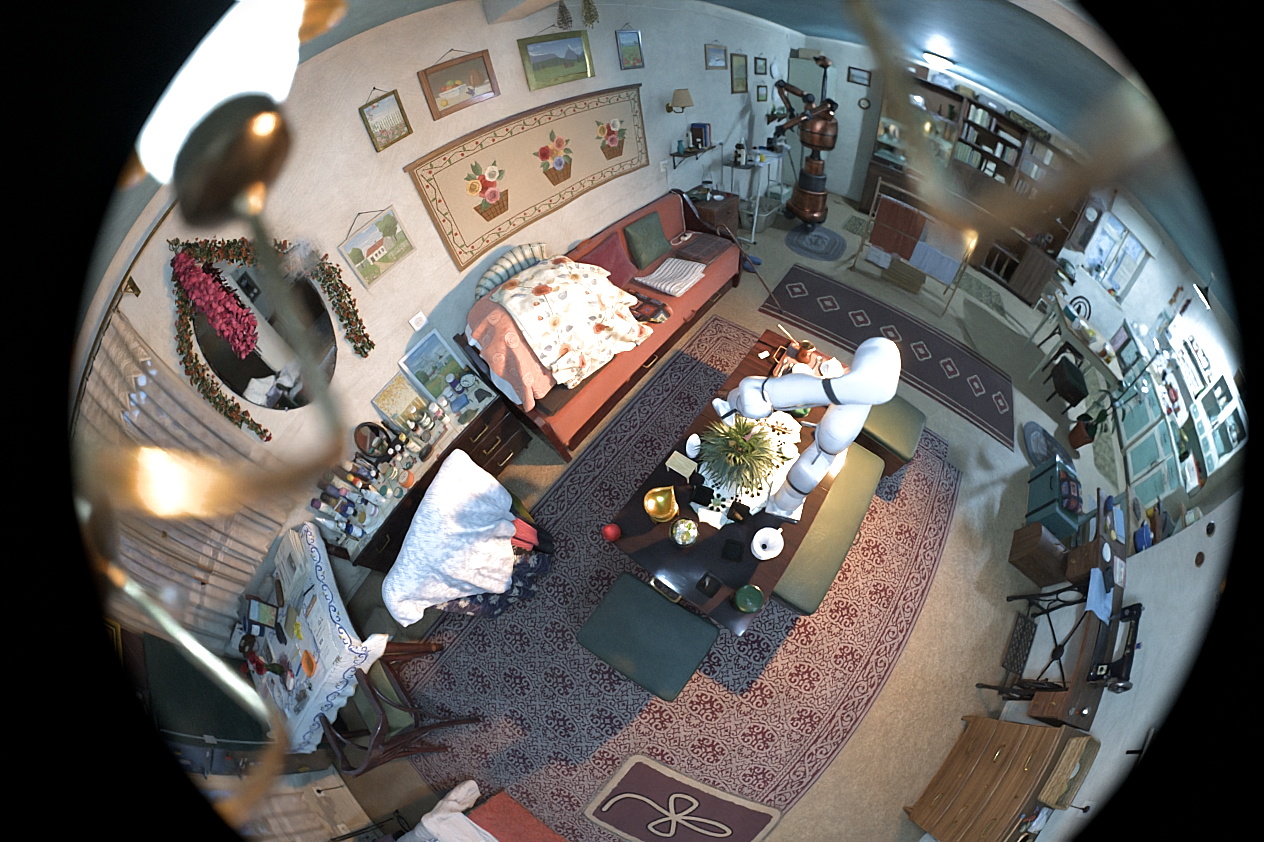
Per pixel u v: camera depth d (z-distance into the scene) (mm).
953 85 1412
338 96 444
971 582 1250
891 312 2407
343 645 732
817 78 2263
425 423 1452
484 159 1164
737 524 1107
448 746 1040
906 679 1074
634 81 1436
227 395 595
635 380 2162
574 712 1213
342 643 736
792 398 659
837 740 980
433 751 924
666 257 2279
